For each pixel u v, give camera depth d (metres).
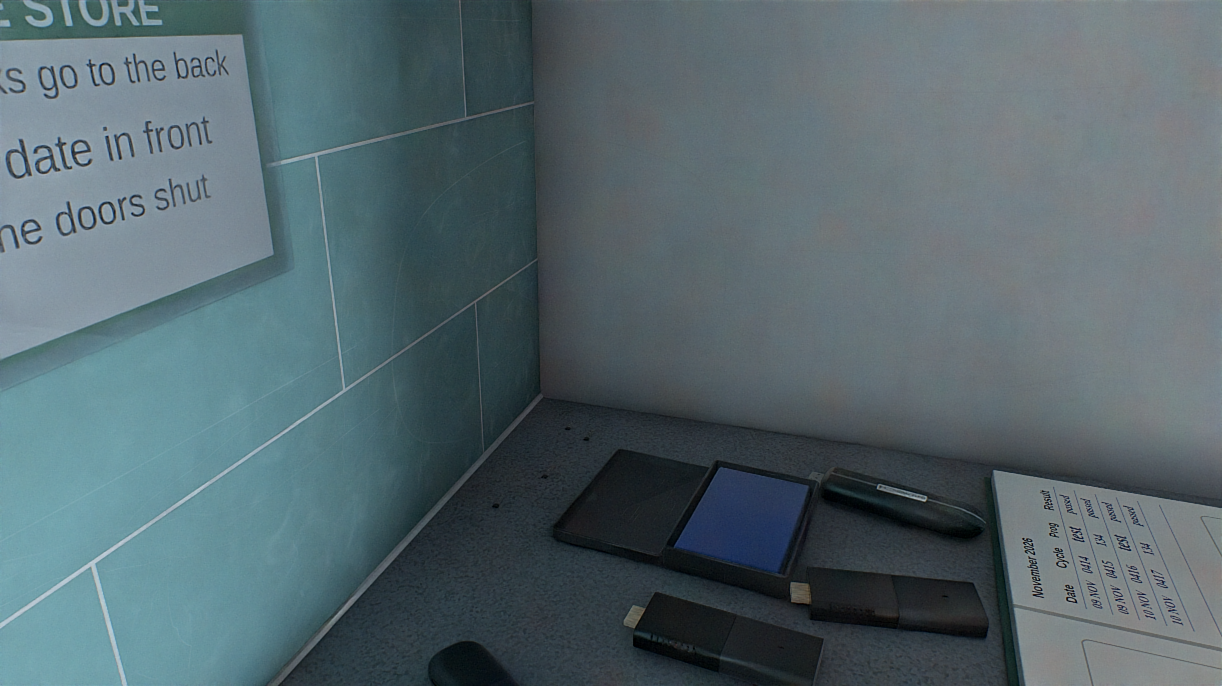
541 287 0.681
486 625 0.436
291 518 0.394
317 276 0.391
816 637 0.412
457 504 0.542
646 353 0.673
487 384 0.591
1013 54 0.521
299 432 0.392
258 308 0.355
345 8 0.386
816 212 0.592
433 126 0.476
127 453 0.298
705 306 0.643
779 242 0.608
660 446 0.618
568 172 0.638
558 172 0.641
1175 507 0.527
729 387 0.661
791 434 0.639
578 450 0.611
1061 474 0.605
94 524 0.289
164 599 0.324
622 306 0.664
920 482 0.575
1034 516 0.516
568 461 0.596
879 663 0.413
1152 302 0.546
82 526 0.284
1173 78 0.500
